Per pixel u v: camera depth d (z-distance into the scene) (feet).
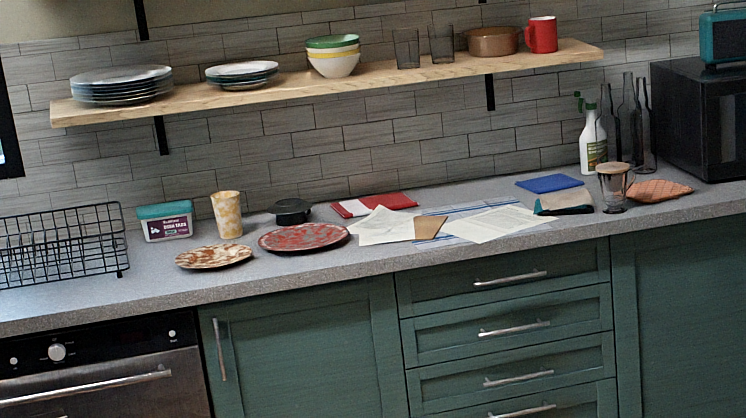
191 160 12.524
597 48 12.706
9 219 12.137
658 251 12.301
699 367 12.847
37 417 6.235
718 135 12.585
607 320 12.314
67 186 12.219
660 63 13.402
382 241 11.658
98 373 10.824
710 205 12.156
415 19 12.827
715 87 12.419
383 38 12.780
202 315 11.007
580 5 13.346
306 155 12.878
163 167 12.457
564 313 12.170
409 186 13.327
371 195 13.154
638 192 12.526
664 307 12.508
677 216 12.076
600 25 13.483
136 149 12.324
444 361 11.884
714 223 12.380
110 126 12.183
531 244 11.672
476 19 13.030
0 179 12.033
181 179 12.547
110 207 12.406
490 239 11.552
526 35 12.486
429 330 11.768
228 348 11.170
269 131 12.687
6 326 10.373
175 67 12.216
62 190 12.215
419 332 11.742
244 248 11.569
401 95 13.012
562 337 12.211
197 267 11.142
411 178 13.308
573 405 12.474
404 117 13.090
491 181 13.371
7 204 12.091
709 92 12.414
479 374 12.069
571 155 13.817
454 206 12.591
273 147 12.747
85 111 11.341
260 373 11.361
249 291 10.944
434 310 11.697
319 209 12.794
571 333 12.230
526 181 13.210
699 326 12.704
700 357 12.816
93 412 10.910
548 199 12.334
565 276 12.029
